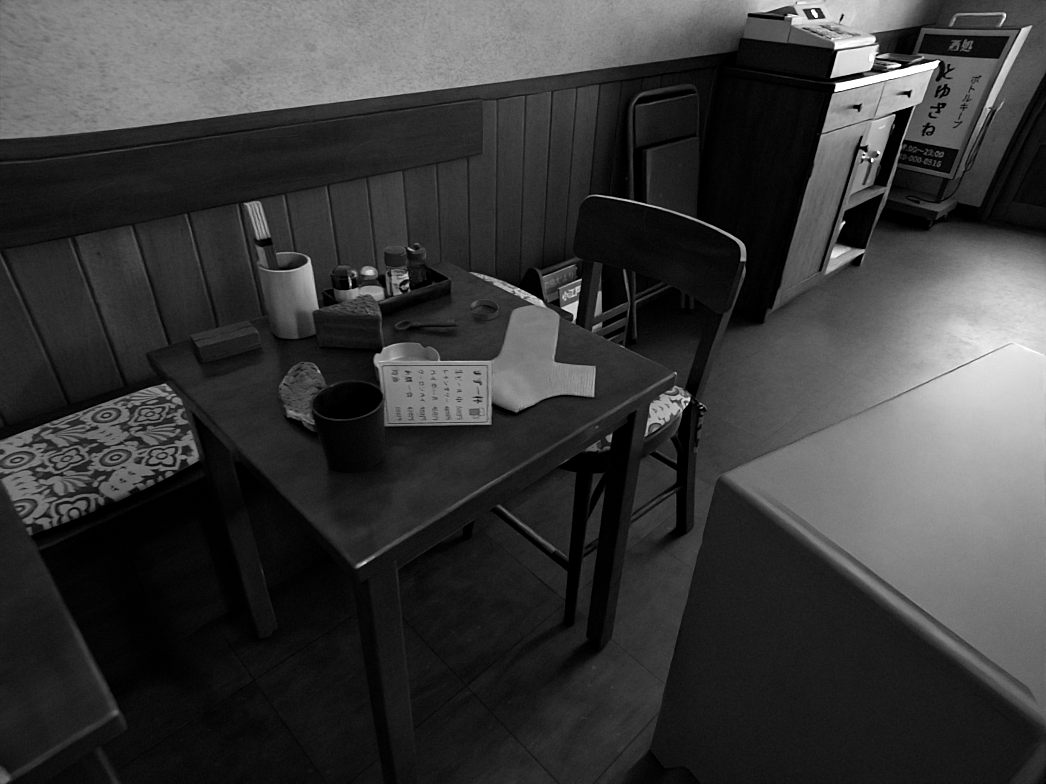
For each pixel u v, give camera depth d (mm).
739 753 1027
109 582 1206
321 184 1550
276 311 1079
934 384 1097
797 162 2406
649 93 2239
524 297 1816
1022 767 656
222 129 1364
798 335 2670
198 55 1285
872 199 3126
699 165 2680
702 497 1858
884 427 992
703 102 2514
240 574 1307
